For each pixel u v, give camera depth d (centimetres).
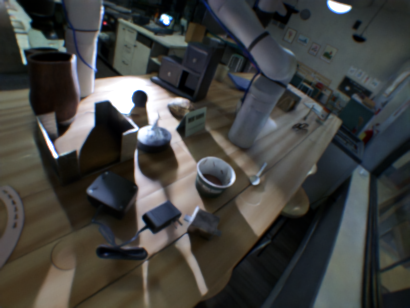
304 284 101.3
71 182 37.0
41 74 36.0
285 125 94.4
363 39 431.4
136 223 36.3
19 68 80.0
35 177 34.9
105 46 303.2
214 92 95.1
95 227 32.8
